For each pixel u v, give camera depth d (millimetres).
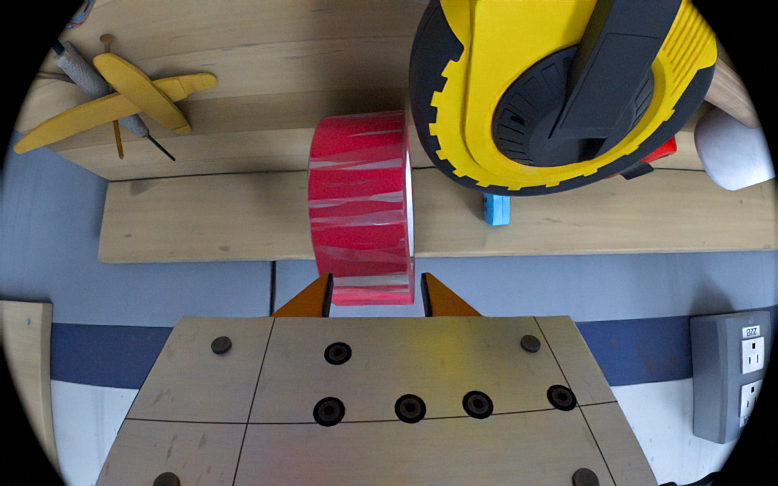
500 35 85
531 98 101
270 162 288
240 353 100
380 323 111
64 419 293
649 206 290
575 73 90
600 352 296
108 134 226
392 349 103
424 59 101
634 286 306
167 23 138
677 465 275
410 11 141
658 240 285
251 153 270
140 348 305
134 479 69
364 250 171
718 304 300
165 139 240
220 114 214
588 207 291
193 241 293
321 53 166
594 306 304
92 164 270
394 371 97
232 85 187
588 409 87
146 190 303
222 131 235
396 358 100
